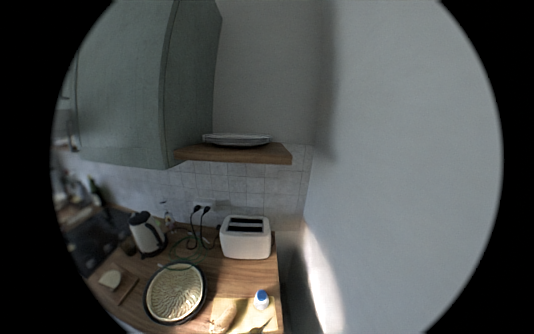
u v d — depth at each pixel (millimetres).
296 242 794
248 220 592
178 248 489
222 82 492
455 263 51
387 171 197
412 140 145
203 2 228
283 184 654
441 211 89
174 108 270
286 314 683
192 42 265
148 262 352
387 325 89
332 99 424
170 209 644
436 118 101
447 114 85
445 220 81
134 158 238
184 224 665
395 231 157
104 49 132
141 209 632
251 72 491
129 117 210
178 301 248
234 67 477
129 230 459
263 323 251
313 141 602
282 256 837
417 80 120
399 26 116
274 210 688
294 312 583
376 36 176
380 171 215
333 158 422
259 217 609
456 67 58
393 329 76
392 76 167
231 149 338
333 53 379
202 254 497
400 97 159
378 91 210
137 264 317
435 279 65
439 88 89
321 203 490
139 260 339
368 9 166
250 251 494
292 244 800
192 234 595
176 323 181
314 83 524
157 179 582
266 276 442
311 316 360
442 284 53
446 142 90
